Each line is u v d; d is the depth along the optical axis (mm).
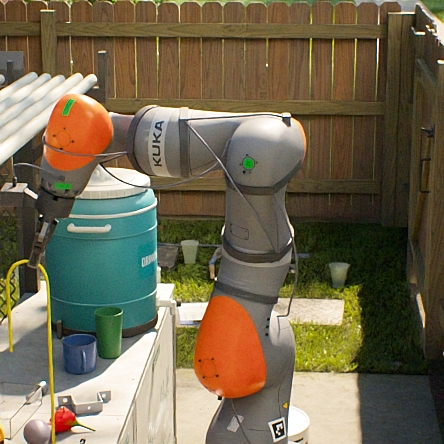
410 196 6825
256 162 2176
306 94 7997
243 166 2187
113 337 3160
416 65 6529
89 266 3252
